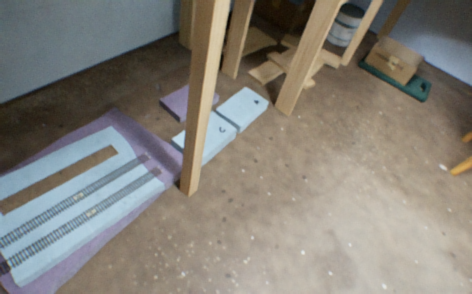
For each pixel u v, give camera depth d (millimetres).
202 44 496
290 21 1617
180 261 752
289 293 761
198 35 490
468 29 1617
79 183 754
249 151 1042
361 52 1728
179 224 815
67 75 1059
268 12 1674
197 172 807
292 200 949
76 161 789
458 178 1200
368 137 1238
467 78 1744
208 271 752
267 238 846
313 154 1102
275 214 903
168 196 861
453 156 1287
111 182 776
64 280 656
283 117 1198
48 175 749
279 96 1180
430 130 1375
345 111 1318
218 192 908
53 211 694
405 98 1508
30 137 883
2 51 837
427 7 1677
